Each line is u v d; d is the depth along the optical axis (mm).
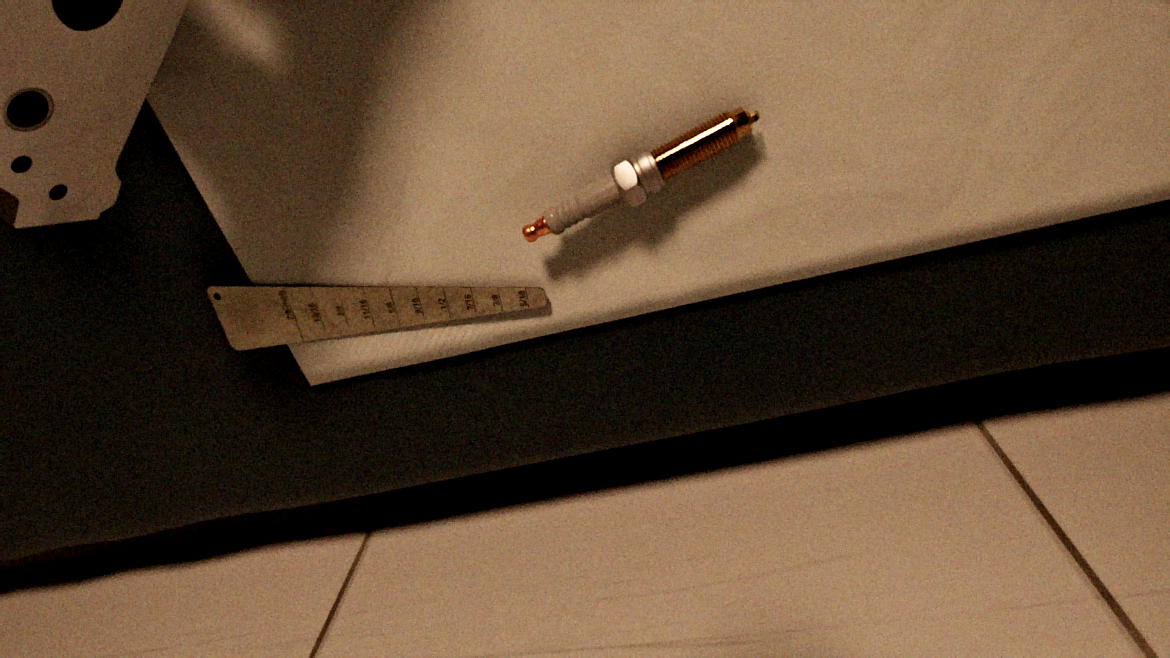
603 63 194
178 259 234
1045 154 201
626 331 242
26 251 236
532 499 335
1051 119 196
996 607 224
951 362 247
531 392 258
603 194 200
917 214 212
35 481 293
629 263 225
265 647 297
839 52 190
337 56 196
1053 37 186
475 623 277
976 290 230
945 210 211
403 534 338
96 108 169
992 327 238
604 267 226
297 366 255
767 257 222
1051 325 237
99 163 180
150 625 330
